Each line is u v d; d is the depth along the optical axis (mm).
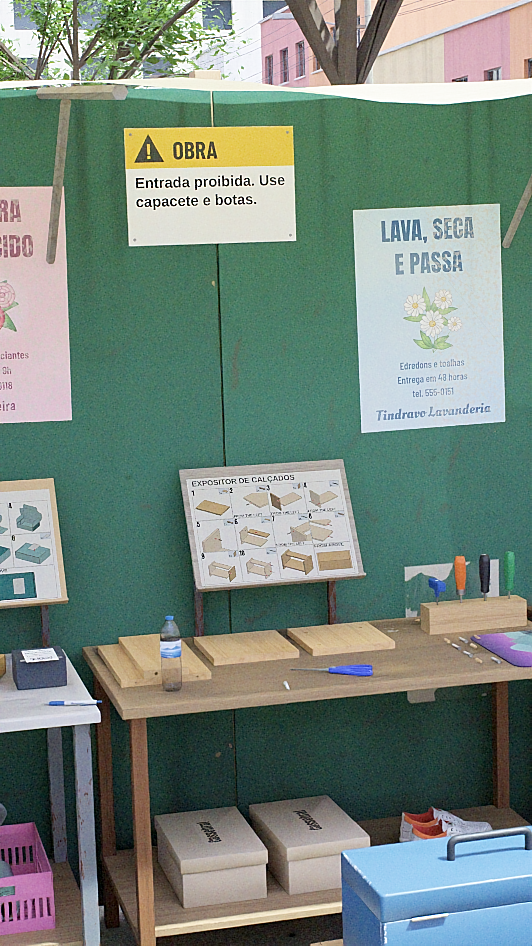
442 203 4524
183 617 4488
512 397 4646
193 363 4407
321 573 4348
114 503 4401
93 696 4453
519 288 4610
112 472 4389
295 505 4409
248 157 4372
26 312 4280
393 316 4529
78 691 3959
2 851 4444
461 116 4506
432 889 2650
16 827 4286
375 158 4461
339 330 4496
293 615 4565
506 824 4571
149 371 4380
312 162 4419
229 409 4447
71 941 3895
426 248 4528
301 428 4504
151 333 4369
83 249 4297
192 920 3993
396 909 2636
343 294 4486
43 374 4311
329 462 4479
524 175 4572
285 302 4449
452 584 4671
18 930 3952
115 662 4149
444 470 4622
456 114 4502
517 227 4508
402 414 4570
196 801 4562
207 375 4421
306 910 4033
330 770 4650
